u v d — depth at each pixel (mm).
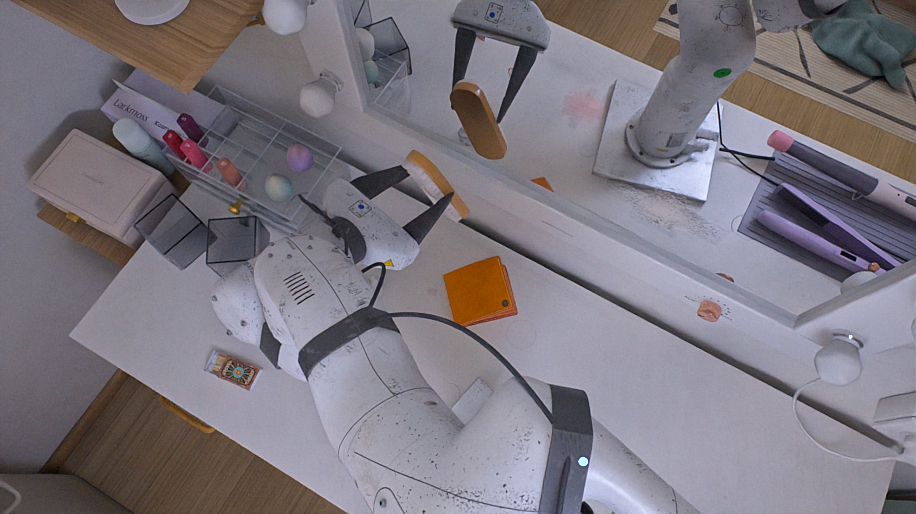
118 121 1056
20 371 1373
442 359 1005
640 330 1023
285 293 487
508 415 376
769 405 983
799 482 944
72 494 1503
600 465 361
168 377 992
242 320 587
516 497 357
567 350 1011
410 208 1097
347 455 434
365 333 471
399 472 392
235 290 581
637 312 1081
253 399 981
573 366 1002
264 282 509
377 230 702
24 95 1066
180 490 1642
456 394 985
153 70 718
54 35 1063
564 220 816
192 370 996
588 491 371
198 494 1639
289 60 943
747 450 959
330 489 936
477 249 1071
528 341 1016
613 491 363
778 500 935
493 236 1127
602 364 1003
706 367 1003
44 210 1156
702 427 970
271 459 950
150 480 1650
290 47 904
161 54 726
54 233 1270
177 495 1638
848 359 667
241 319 587
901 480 1114
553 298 1041
